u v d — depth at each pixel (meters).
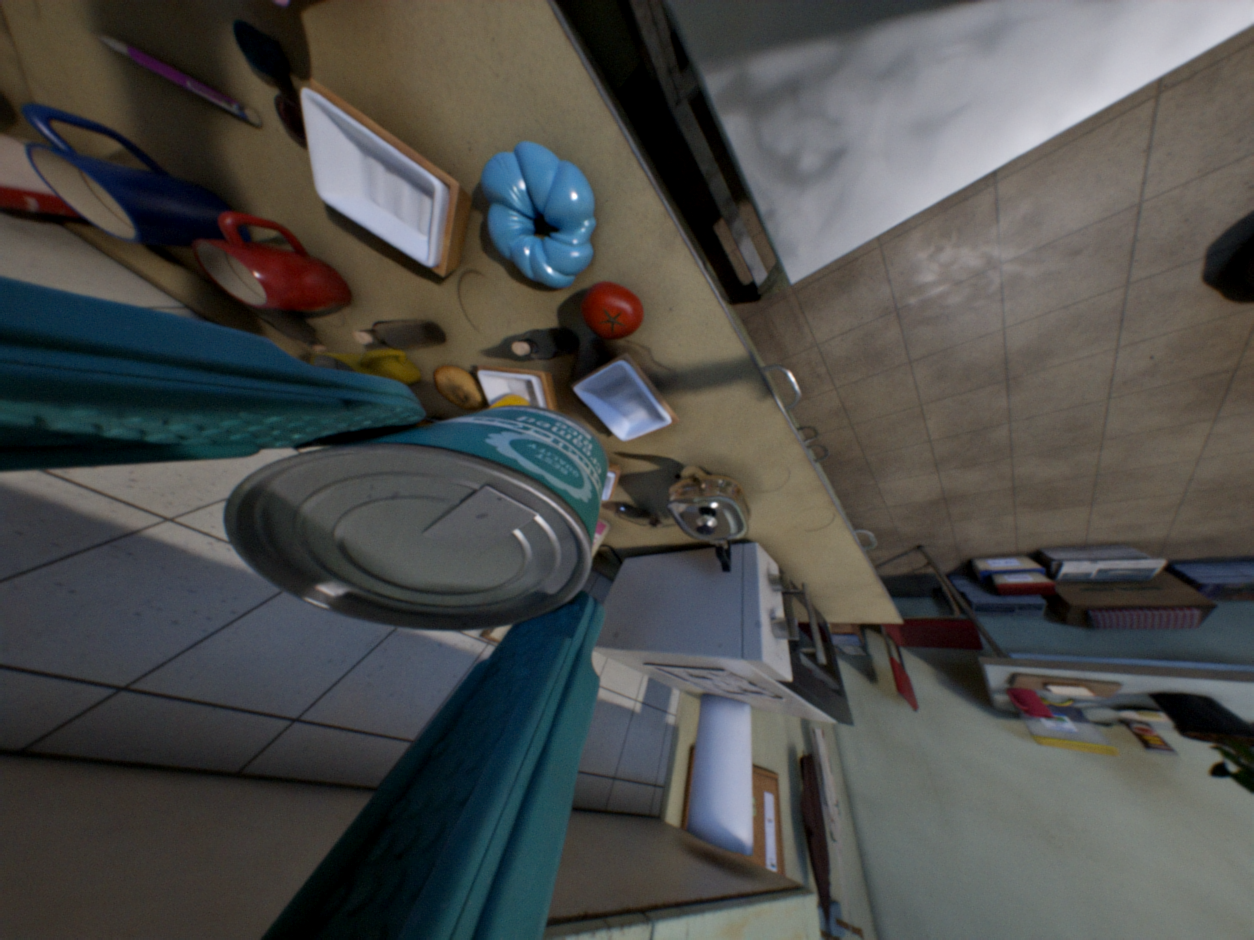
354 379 0.057
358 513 0.062
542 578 0.079
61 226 0.344
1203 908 0.903
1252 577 1.223
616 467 0.485
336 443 0.070
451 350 0.408
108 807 0.201
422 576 0.075
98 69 0.266
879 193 0.276
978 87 0.227
